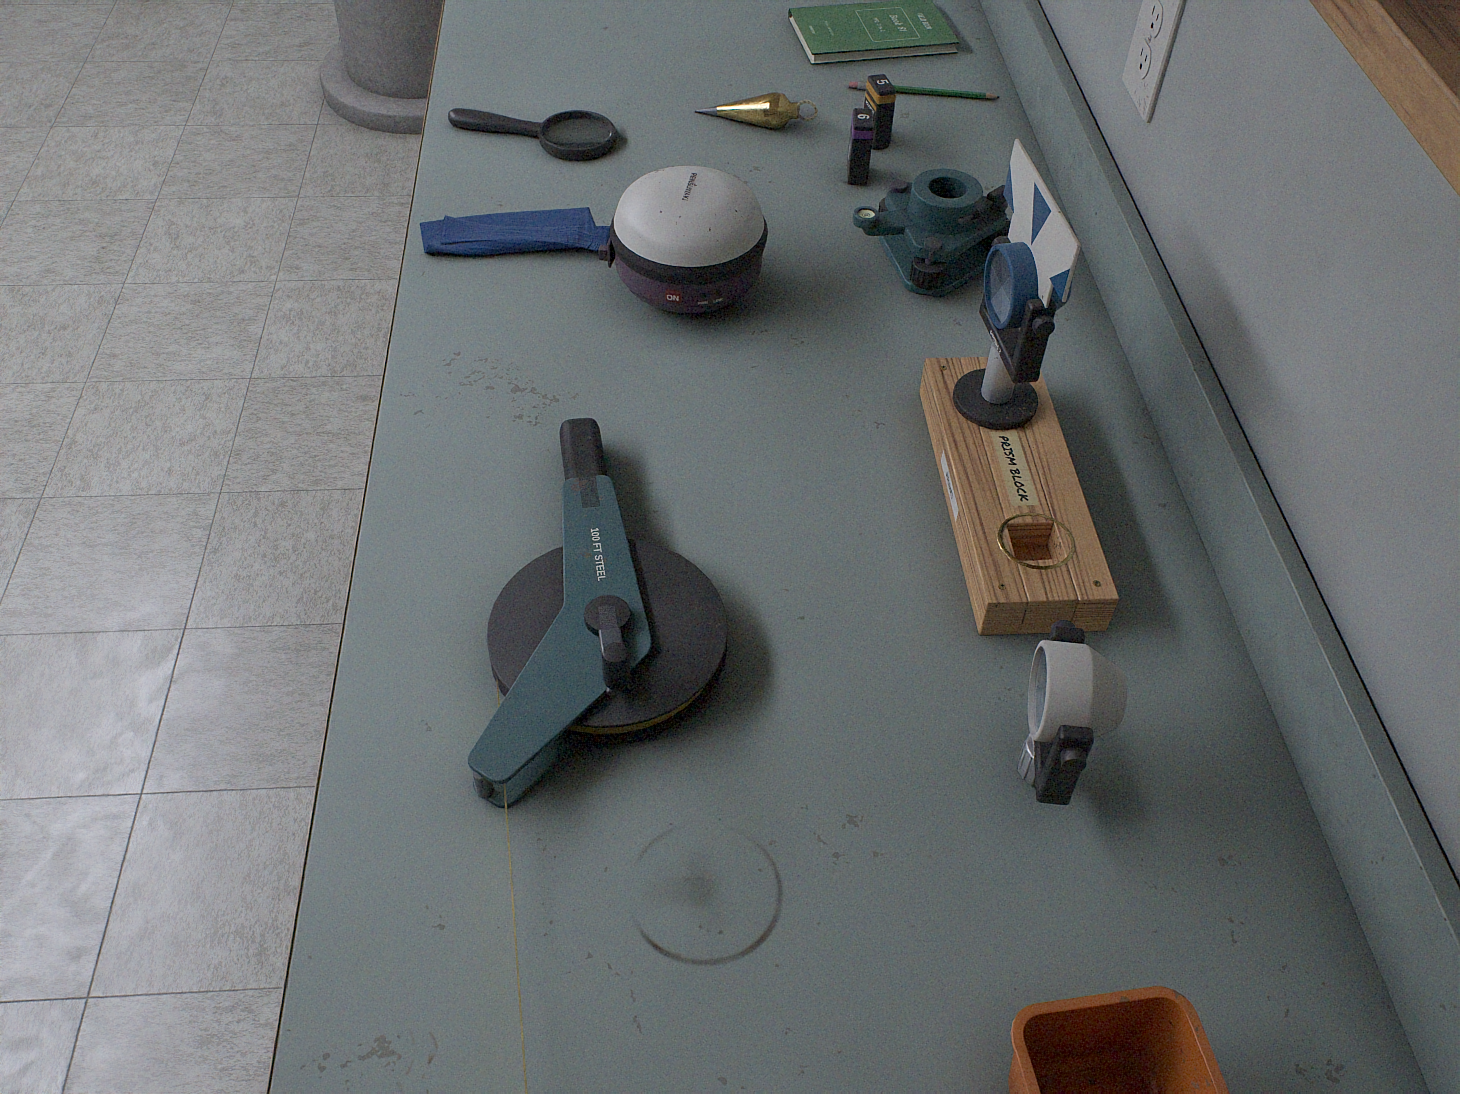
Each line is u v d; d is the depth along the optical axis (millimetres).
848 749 935
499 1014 800
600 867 868
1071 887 868
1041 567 1000
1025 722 954
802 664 983
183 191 2931
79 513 2279
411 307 1252
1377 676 861
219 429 2428
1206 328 1102
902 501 1099
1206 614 1027
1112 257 1257
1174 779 926
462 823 887
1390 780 824
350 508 2305
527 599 981
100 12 3464
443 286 1275
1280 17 961
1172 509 1102
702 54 1591
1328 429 913
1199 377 1077
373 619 1000
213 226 2847
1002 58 1605
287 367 2548
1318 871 881
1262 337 1004
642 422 1155
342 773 910
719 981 818
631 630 956
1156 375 1160
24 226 2828
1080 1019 752
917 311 1270
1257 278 1009
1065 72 1405
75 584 2173
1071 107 1361
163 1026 1691
